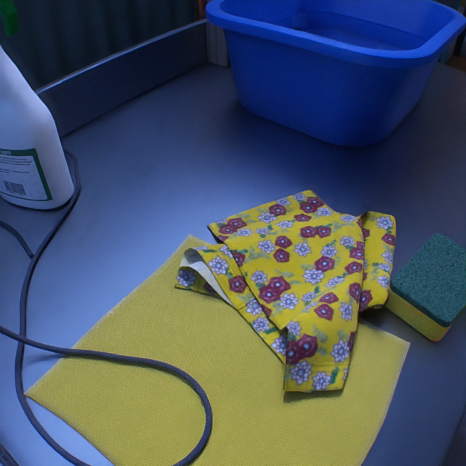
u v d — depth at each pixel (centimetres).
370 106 48.7
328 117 52.2
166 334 35.3
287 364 30.6
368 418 29.6
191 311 37.0
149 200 47.7
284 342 34.3
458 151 54.8
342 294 34.4
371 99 47.8
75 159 53.1
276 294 37.3
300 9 70.5
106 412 30.3
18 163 41.8
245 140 56.1
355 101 48.4
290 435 29.0
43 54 88.5
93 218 45.8
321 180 49.9
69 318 36.5
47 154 41.9
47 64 90.4
